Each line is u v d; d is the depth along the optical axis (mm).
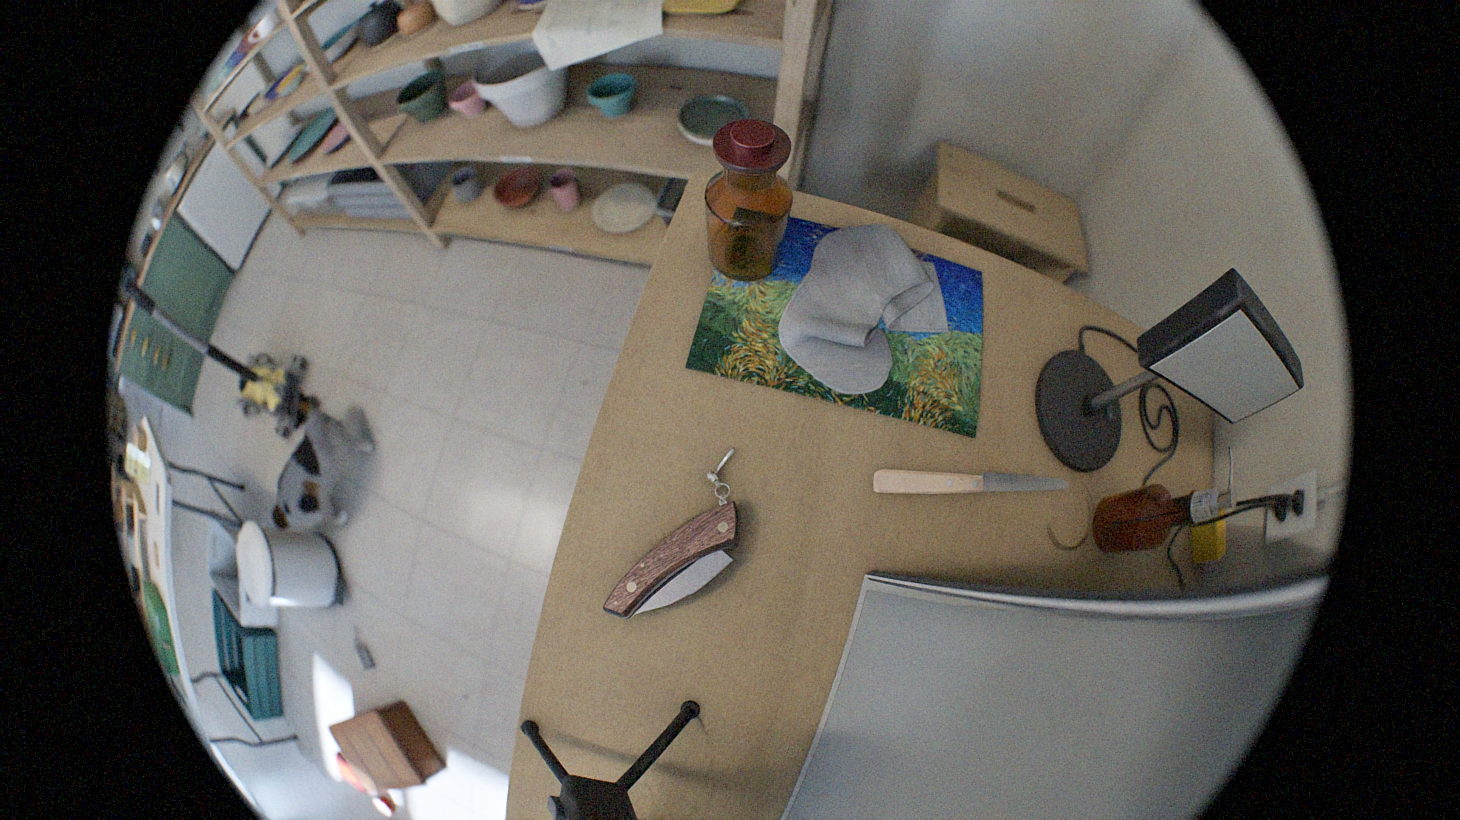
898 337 432
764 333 431
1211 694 186
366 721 822
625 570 380
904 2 626
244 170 852
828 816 312
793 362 424
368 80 955
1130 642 329
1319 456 139
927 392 418
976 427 414
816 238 459
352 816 770
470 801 911
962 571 380
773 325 433
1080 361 420
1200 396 225
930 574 380
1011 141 870
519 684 1045
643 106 907
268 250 1455
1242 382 177
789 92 605
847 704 346
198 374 1247
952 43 683
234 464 1163
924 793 315
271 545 792
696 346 427
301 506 905
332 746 888
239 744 678
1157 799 156
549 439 1222
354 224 1289
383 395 1250
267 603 722
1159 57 368
